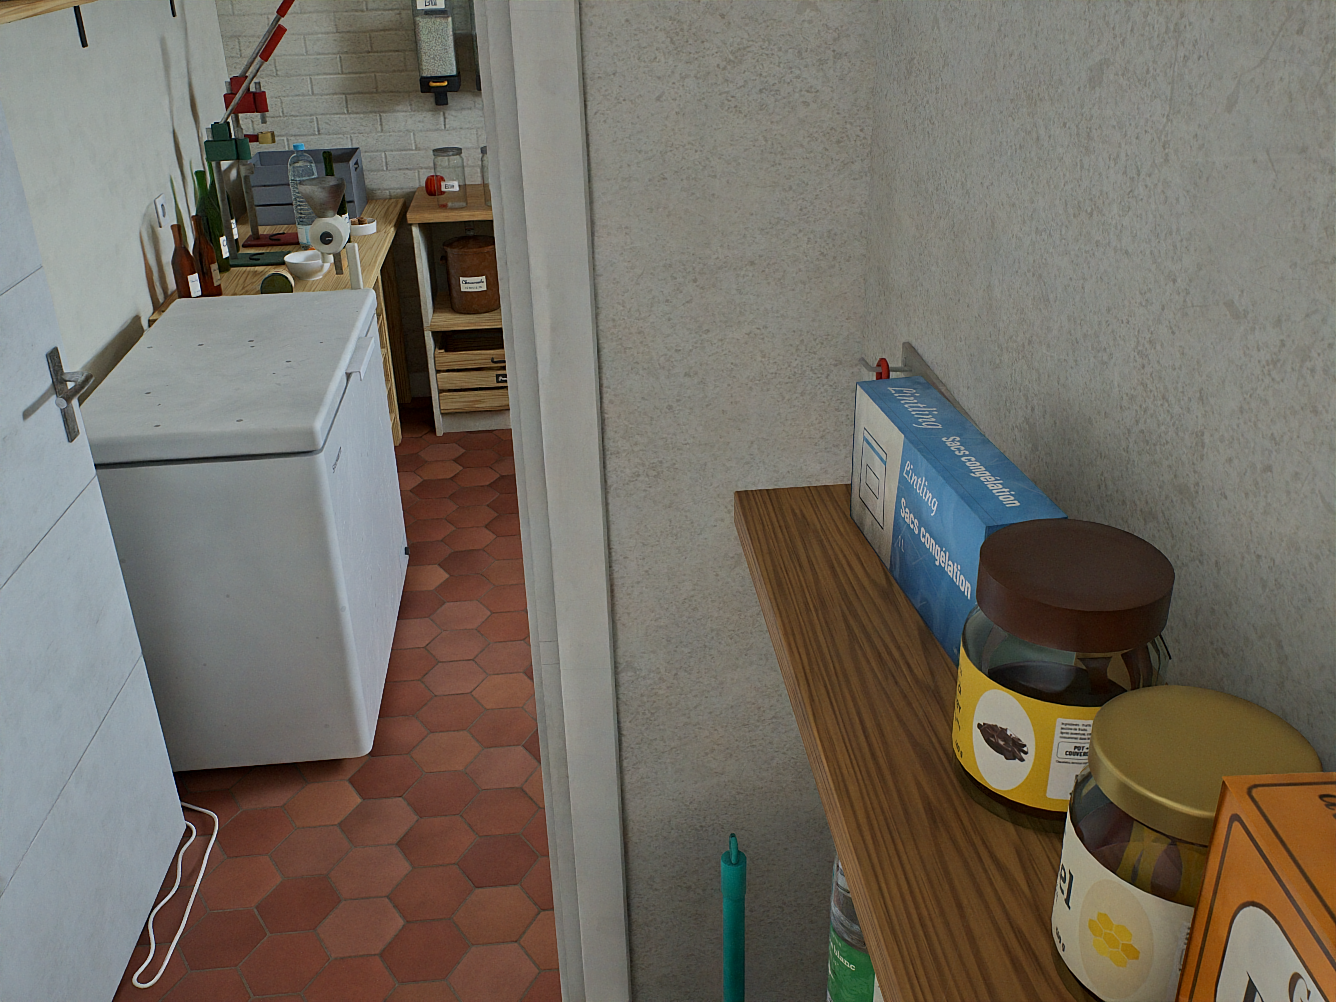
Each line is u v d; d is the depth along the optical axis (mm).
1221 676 553
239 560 2527
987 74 799
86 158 2949
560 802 1395
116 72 3192
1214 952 329
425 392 4863
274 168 4122
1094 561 493
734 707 1360
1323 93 453
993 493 593
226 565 2529
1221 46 519
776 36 1054
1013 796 506
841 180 1114
